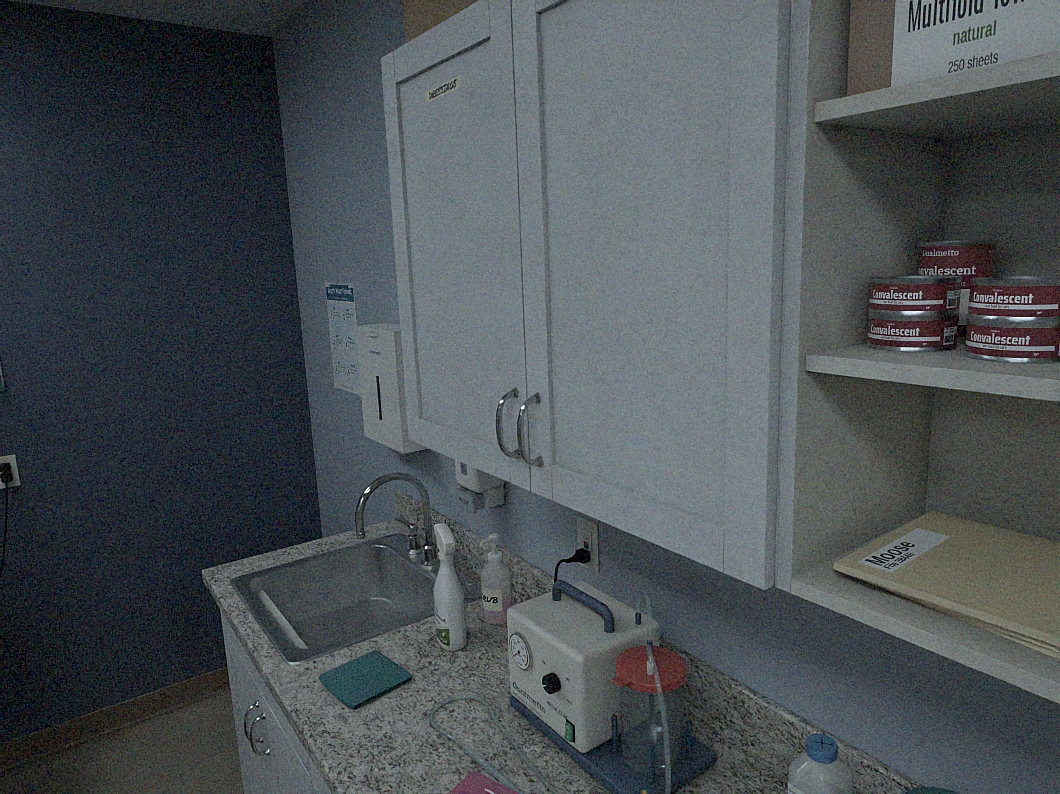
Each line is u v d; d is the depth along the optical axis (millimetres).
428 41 1210
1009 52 590
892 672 1033
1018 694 897
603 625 1257
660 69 815
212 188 2756
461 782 1073
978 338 666
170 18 2564
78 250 2529
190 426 2822
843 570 755
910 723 1021
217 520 2929
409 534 2112
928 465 938
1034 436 833
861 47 688
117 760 2624
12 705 2592
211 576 2019
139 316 2667
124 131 2563
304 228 2820
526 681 1309
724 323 792
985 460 880
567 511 1635
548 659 1236
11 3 2333
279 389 3007
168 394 2760
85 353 2582
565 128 965
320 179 2605
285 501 3085
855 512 844
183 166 2688
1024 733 898
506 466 1199
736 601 1257
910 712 1019
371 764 1241
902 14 653
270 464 3026
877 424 847
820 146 711
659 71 817
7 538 2518
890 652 1031
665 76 811
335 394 2799
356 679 1474
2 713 2578
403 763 1241
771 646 1207
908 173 814
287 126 2814
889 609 708
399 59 1303
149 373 2712
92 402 2615
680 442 873
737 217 748
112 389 2647
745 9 706
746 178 733
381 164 2173
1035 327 630
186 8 2471
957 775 976
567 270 1005
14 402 2478
